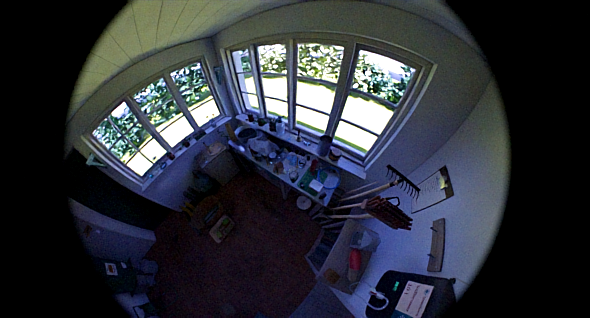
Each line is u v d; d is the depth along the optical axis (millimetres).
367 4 192
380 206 401
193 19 278
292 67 813
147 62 433
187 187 1543
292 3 340
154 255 887
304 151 1324
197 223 1330
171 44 475
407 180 408
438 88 247
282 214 1631
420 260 214
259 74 1065
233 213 1620
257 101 1335
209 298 716
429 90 294
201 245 1236
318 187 1004
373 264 493
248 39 697
